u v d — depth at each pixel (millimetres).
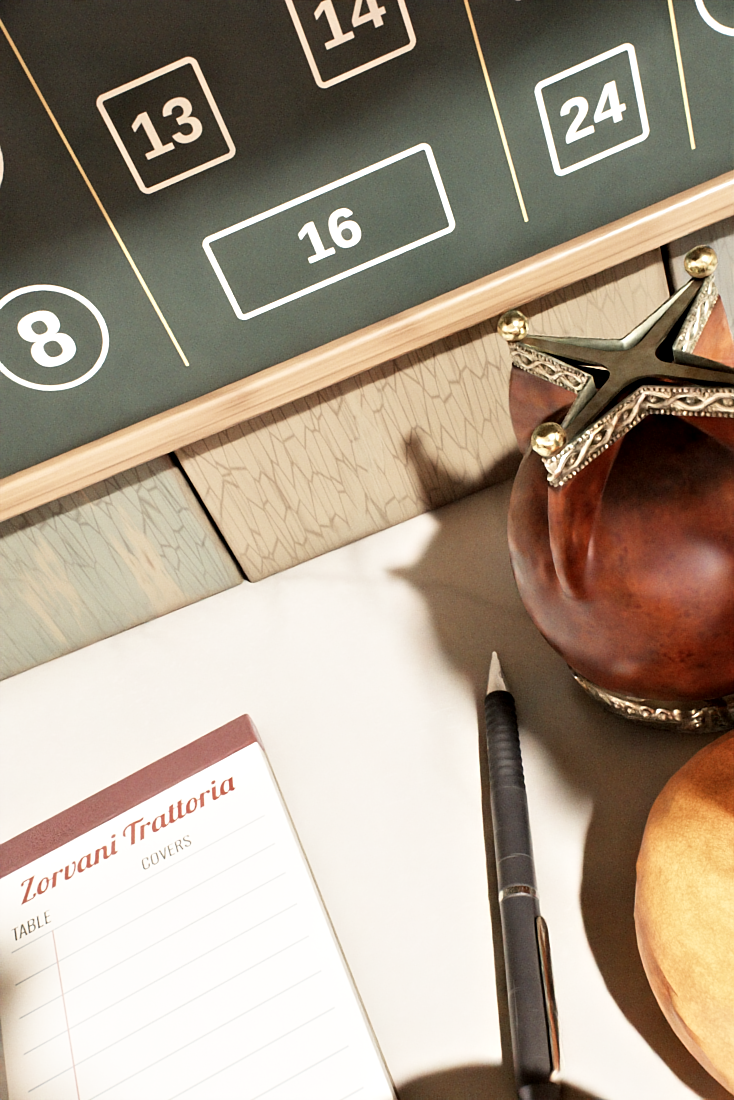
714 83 340
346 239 349
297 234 345
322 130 328
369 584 416
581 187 352
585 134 342
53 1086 315
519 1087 272
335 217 344
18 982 341
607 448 283
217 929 330
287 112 323
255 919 328
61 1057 320
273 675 401
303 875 333
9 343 350
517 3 317
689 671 295
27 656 441
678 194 359
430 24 316
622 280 385
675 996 254
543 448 267
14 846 377
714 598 282
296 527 424
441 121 332
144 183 328
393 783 353
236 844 348
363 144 332
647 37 329
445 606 396
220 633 425
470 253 359
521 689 361
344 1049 294
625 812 320
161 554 423
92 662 438
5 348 351
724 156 354
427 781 349
